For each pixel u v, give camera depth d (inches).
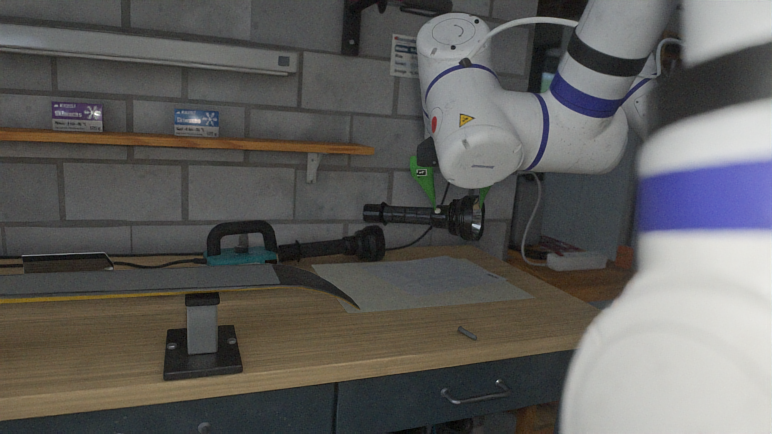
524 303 39.44
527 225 62.15
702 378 6.31
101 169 42.55
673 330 6.84
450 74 23.78
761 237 5.94
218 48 41.81
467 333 32.39
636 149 119.21
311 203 50.28
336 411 29.92
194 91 43.99
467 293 40.80
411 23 50.05
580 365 8.95
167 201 45.16
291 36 46.05
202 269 27.84
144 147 43.47
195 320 25.89
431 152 31.67
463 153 21.84
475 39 24.36
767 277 5.82
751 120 6.12
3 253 41.08
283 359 27.61
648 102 8.40
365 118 50.45
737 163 6.22
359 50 48.71
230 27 43.94
